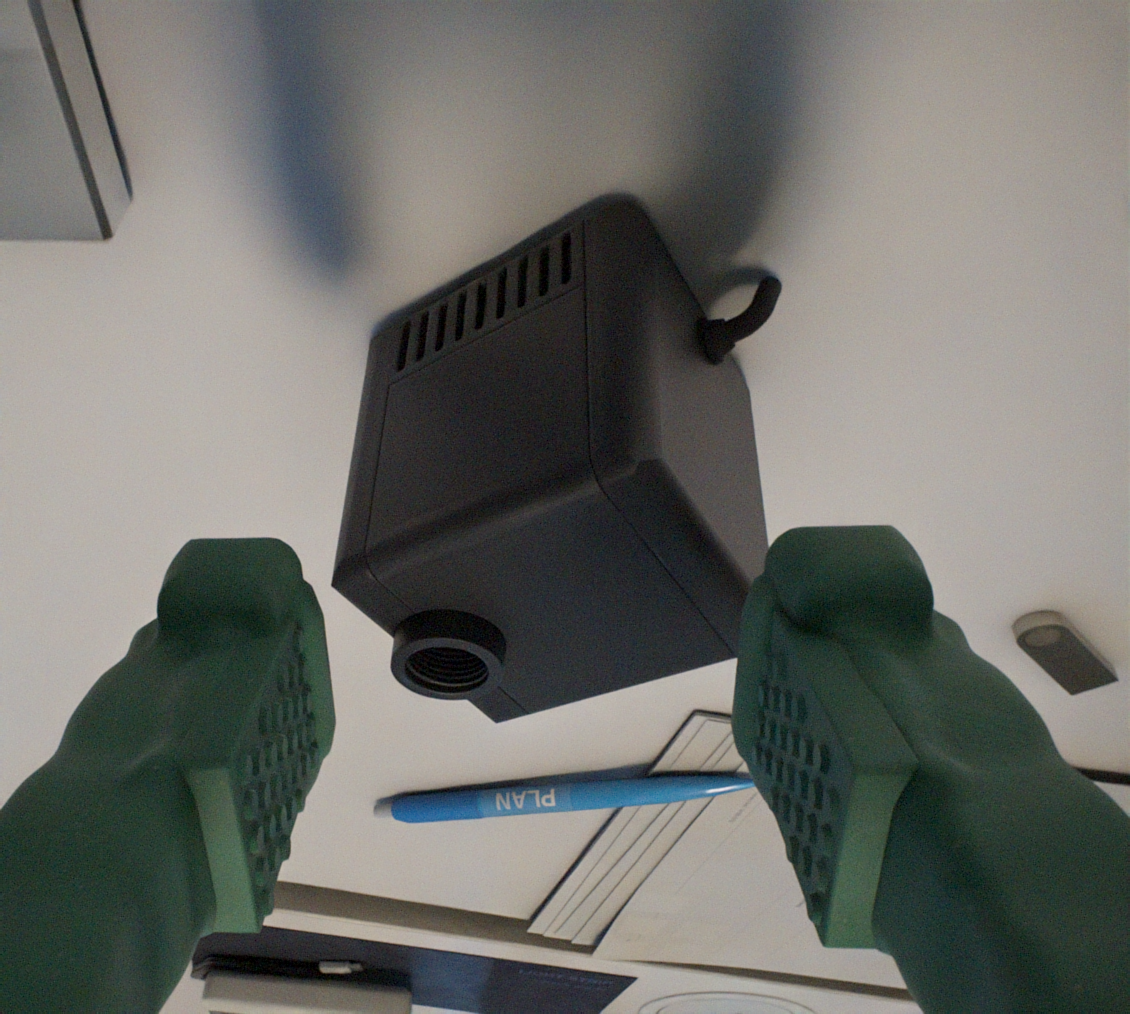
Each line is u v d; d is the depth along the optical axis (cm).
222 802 9.2
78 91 16.2
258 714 10.0
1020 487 22.6
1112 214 17.3
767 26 15.4
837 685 9.5
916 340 19.7
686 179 17.5
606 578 15.9
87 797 8.8
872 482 22.9
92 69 17.0
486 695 19.1
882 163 17.0
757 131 16.7
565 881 42.6
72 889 7.9
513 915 47.7
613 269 16.5
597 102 16.6
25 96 15.8
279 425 23.3
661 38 15.7
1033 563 24.5
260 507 25.7
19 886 8.0
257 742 9.9
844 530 10.9
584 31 15.7
